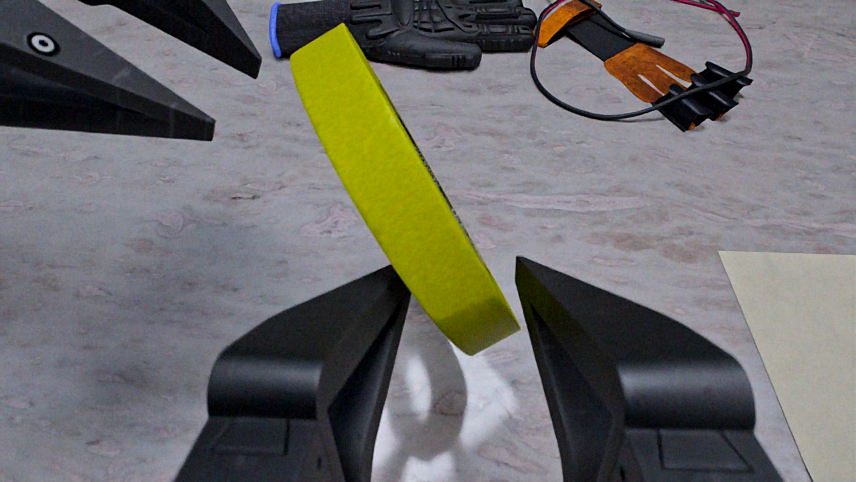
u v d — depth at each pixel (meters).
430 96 0.389
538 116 0.377
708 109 0.360
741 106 0.391
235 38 0.146
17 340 0.259
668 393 0.067
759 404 0.248
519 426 0.239
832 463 0.231
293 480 0.064
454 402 0.245
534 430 0.238
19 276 0.282
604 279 0.290
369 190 0.104
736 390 0.066
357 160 0.105
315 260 0.294
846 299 0.286
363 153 0.105
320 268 0.290
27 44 0.102
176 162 0.339
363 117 0.106
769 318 0.277
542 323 0.121
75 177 0.329
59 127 0.126
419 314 0.274
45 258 0.290
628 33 0.437
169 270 0.287
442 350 0.261
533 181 0.336
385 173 0.104
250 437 0.070
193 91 0.386
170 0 0.151
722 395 0.066
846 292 0.288
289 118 0.369
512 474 0.226
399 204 0.104
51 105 0.121
